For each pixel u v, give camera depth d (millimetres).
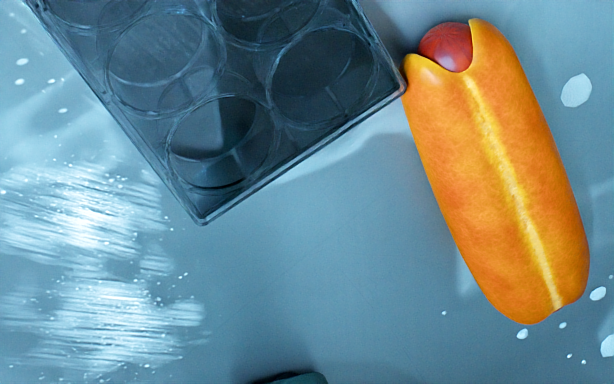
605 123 542
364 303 544
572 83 525
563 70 521
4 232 470
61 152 462
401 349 564
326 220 516
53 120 455
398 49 489
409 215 530
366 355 558
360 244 528
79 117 458
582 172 550
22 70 442
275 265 519
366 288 540
